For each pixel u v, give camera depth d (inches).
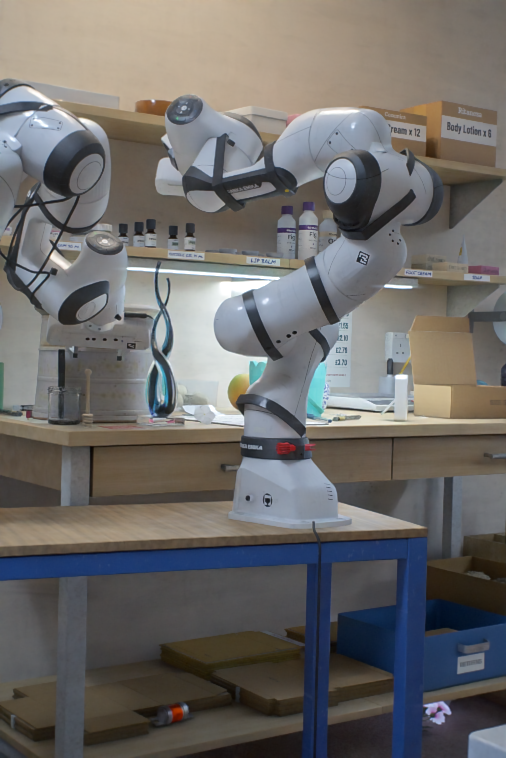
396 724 78.67
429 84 136.59
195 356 119.81
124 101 114.02
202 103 83.26
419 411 114.26
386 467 101.75
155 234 107.24
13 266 82.75
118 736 92.69
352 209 71.16
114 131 109.17
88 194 73.89
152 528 74.55
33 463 93.65
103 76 112.63
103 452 85.95
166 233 117.28
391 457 102.31
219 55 120.01
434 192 74.24
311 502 77.30
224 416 103.26
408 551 77.50
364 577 133.99
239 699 102.87
